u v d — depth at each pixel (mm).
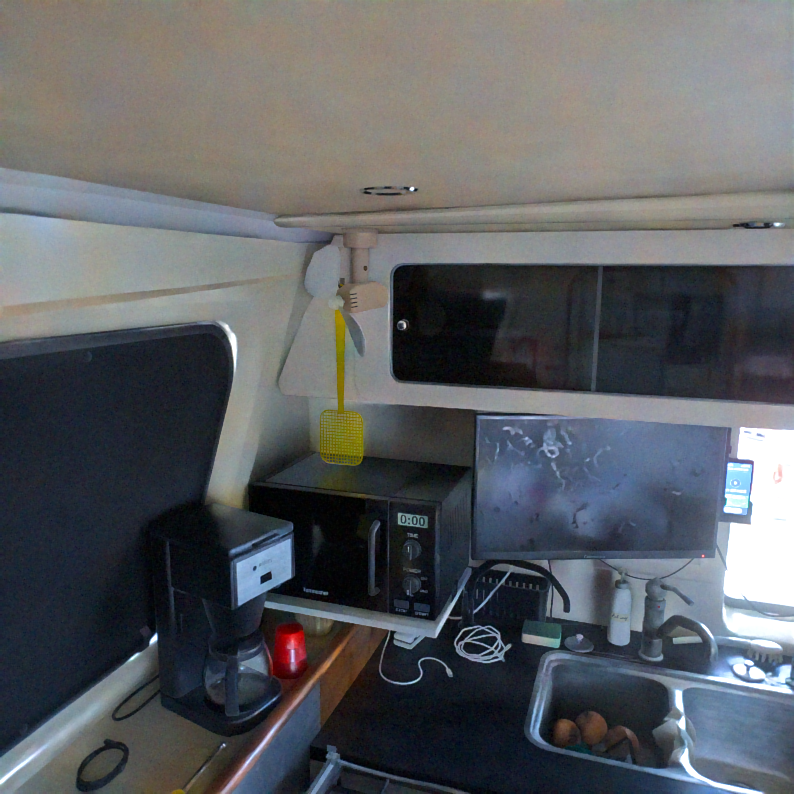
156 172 779
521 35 328
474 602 1852
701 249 1289
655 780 1273
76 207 850
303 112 489
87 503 1059
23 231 734
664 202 1069
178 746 1193
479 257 1426
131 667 1349
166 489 1260
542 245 1381
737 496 1662
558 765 1311
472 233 1422
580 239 1355
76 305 831
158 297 985
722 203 1044
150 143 603
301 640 1404
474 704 1495
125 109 469
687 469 1509
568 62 376
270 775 1208
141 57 351
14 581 967
